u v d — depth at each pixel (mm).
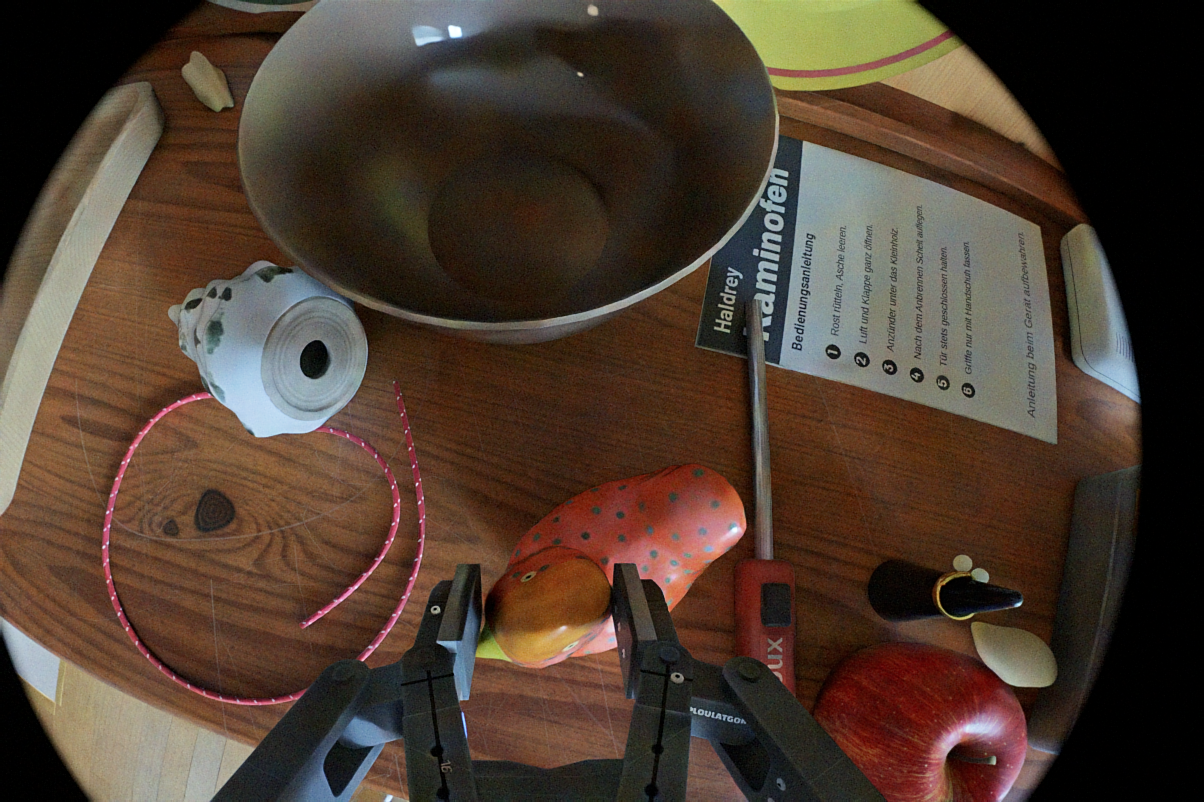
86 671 211
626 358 245
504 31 223
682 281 254
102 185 235
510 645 141
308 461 232
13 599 215
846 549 228
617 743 210
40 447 231
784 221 260
